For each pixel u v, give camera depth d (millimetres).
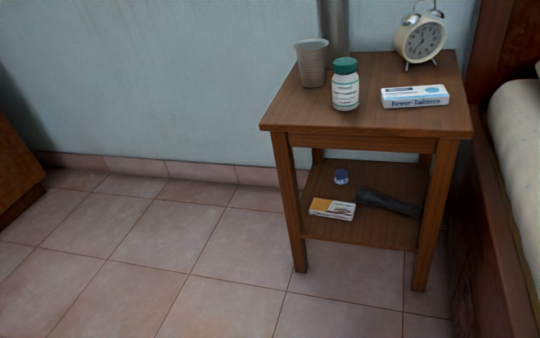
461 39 878
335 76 682
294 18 955
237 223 1260
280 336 920
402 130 642
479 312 629
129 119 1376
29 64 1331
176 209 1361
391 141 691
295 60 1032
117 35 1142
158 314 1017
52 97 1413
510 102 737
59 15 1153
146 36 1116
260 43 1028
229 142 1312
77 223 1374
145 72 1208
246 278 1073
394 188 1033
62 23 1170
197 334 954
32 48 1276
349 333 902
